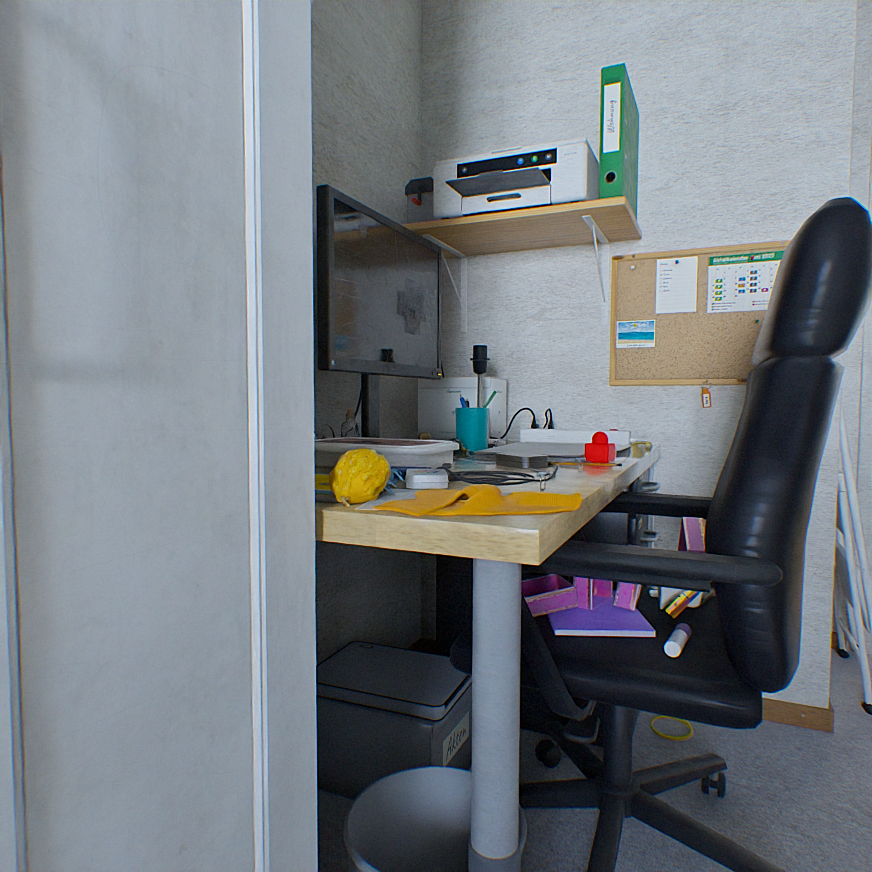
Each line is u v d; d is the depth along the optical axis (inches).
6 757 14.58
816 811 51.50
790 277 33.41
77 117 16.05
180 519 19.48
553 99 72.24
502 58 74.45
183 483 19.55
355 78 64.89
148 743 18.61
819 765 58.05
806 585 64.27
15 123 14.66
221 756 21.40
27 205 14.96
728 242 65.57
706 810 51.58
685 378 67.51
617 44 69.06
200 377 20.07
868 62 80.75
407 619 79.32
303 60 23.96
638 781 47.18
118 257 17.24
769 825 49.77
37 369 15.29
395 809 38.57
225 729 21.54
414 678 54.75
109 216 16.96
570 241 70.25
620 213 59.77
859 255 31.87
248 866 22.82
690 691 35.18
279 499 23.38
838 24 60.64
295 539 24.33
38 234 15.22
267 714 23.09
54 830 16.01
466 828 38.85
